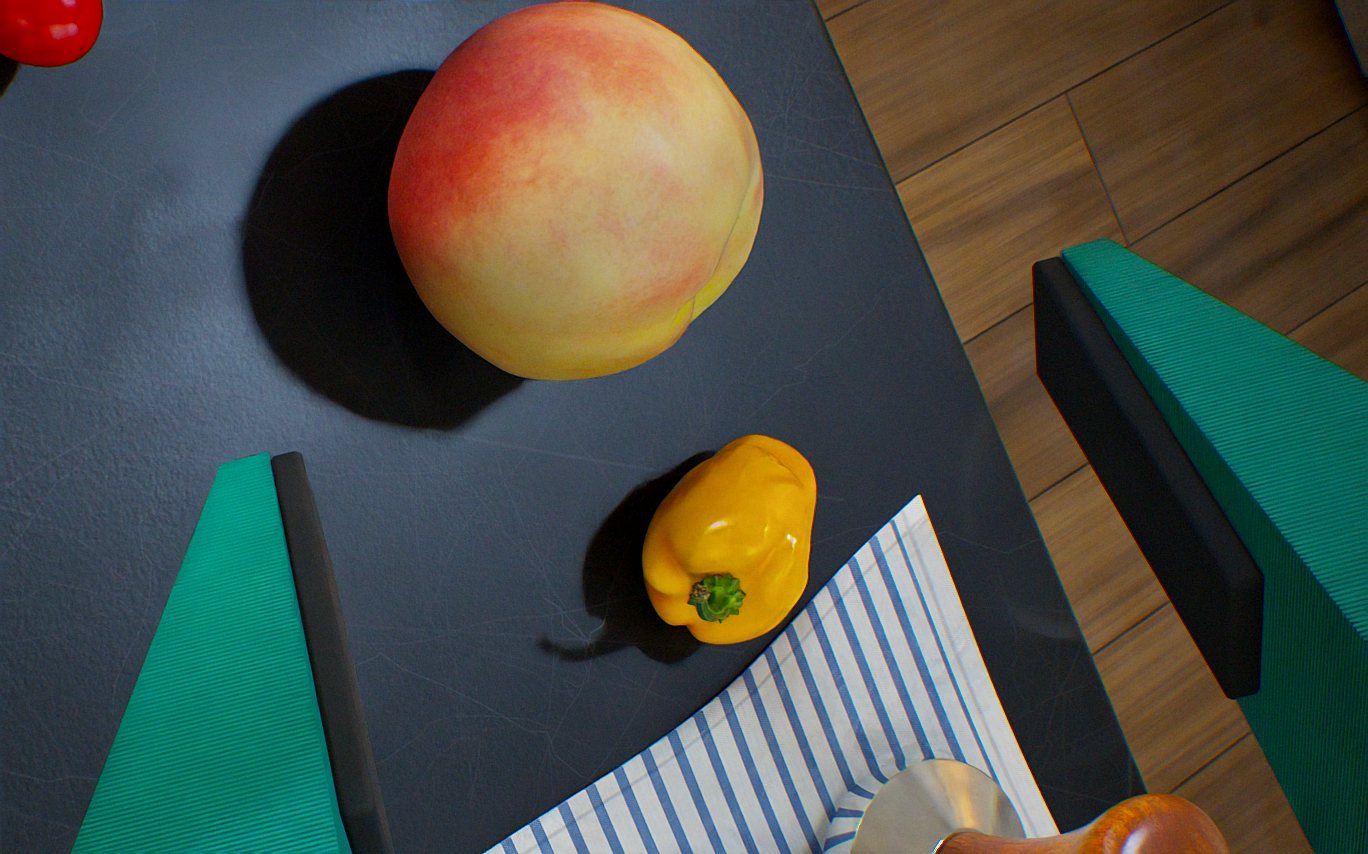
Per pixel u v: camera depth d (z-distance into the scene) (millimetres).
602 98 522
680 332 551
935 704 645
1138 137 1916
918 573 645
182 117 563
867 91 1802
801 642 627
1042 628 664
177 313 560
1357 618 127
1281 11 1993
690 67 538
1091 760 669
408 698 580
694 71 538
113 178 555
